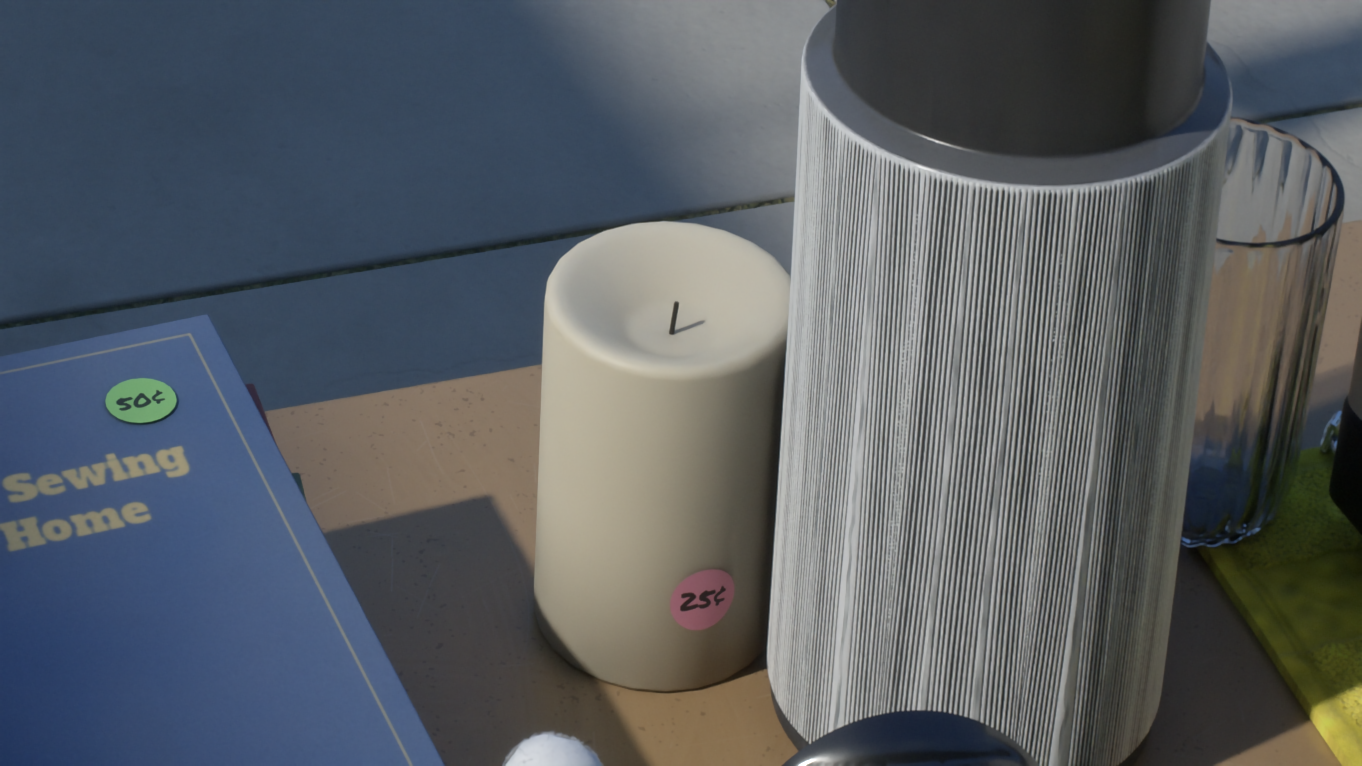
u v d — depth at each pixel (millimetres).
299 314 2473
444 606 1017
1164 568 924
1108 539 898
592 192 2599
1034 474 883
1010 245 854
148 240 2546
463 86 2717
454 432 1084
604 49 2762
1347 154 2646
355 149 2644
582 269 975
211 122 2674
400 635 1007
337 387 2405
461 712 980
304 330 2458
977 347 868
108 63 2742
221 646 868
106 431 938
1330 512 1044
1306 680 982
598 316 965
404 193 2597
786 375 935
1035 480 883
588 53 2757
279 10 2808
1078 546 895
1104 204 850
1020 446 879
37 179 2609
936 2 843
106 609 879
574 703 983
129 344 970
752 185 2608
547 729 974
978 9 838
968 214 853
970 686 913
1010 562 894
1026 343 865
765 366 944
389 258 2532
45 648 867
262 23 2792
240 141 2653
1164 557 921
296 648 868
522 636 1006
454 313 2475
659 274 983
